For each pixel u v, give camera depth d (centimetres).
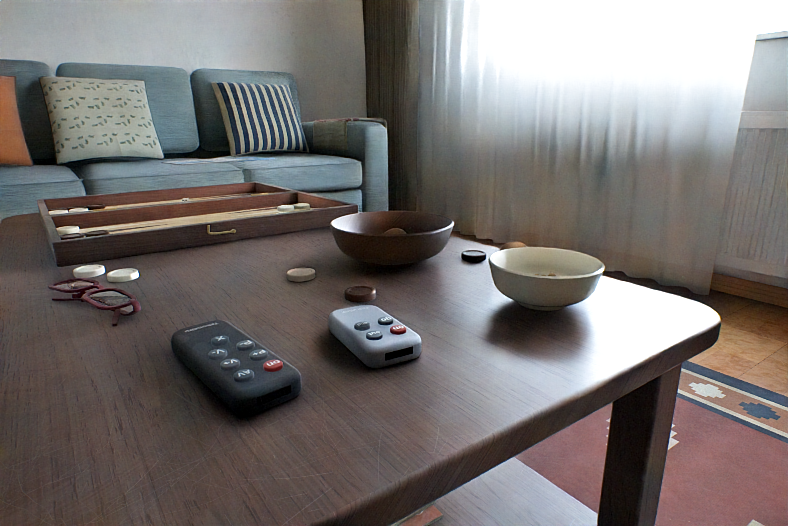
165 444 28.5
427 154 280.5
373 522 24.7
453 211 269.9
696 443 96.6
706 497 82.8
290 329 44.1
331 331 42.5
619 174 187.8
